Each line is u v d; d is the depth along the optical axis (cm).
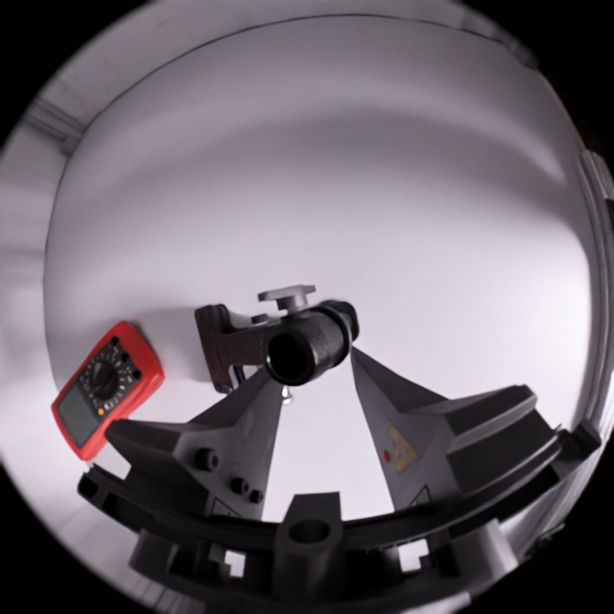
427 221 13.4
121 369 13.5
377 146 13.6
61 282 20.1
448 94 12.0
